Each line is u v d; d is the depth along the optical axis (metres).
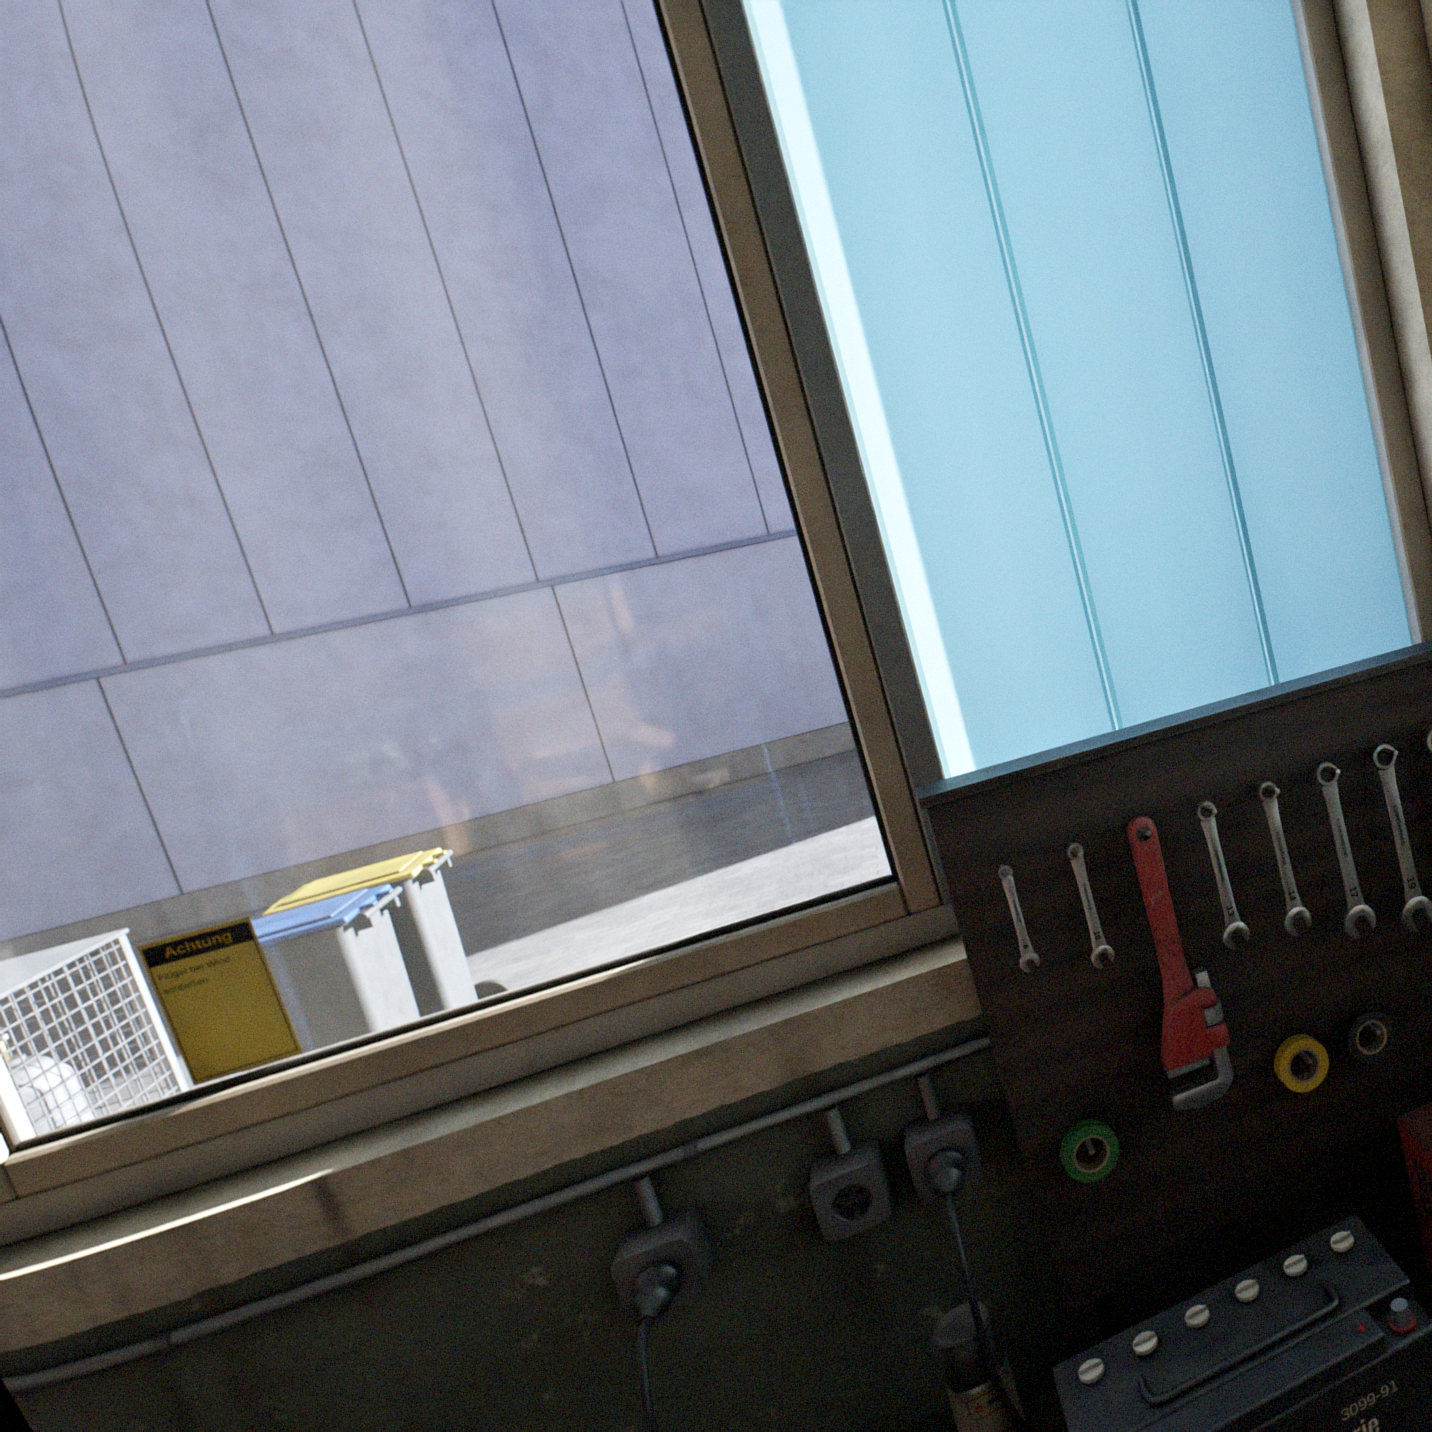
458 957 5.067
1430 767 1.311
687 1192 1.107
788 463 1.151
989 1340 1.052
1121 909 1.181
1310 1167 1.295
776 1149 1.136
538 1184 1.056
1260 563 1.392
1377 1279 1.058
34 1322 0.914
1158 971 1.202
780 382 1.142
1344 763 1.267
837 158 1.171
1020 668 1.290
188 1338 0.945
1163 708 1.360
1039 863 1.143
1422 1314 1.030
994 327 1.247
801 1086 1.140
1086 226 1.277
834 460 1.164
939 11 1.197
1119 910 1.180
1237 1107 1.252
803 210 1.164
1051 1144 1.173
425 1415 1.035
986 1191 1.224
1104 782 1.162
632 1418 1.104
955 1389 1.040
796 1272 1.153
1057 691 1.309
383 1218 1.010
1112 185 1.284
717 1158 1.115
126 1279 0.940
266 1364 0.984
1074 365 1.285
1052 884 1.150
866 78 1.175
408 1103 1.077
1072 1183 1.185
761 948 1.180
